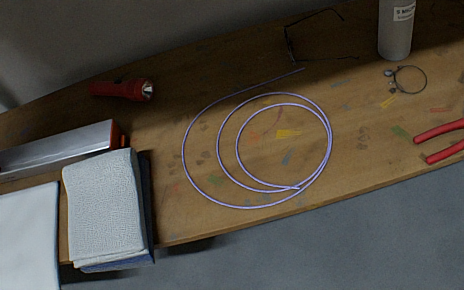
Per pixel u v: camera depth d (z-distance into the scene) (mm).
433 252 706
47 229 526
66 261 507
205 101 701
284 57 759
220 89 717
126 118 686
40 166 575
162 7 823
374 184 587
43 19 702
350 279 684
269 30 810
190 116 682
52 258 494
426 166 601
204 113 684
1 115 710
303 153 626
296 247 727
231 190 590
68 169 536
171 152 636
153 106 700
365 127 651
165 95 716
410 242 722
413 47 760
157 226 552
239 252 722
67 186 528
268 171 609
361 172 601
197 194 587
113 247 478
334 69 733
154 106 700
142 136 659
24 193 569
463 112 660
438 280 671
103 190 534
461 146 604
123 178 547
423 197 779
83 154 584
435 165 604
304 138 643
